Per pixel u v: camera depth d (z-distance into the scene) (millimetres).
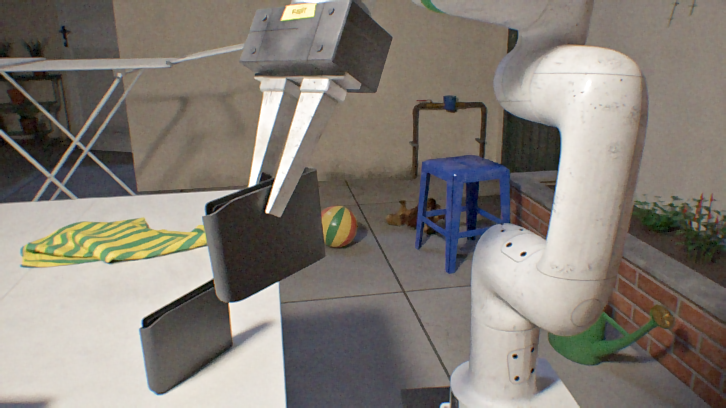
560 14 542
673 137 2325
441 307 2190
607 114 470
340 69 431
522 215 2753
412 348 1916
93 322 708
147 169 3749
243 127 3783
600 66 474
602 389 1691
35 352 644
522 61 560
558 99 499
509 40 3835
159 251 903
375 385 1723
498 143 4111
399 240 2873
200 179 3829
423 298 2264
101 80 4820
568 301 514
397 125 3967
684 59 2238
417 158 4061
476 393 667
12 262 892
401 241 2859
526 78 544
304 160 452
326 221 2692
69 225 1020
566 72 494
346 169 3990
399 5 3743
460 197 2419
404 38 3809
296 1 463
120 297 772
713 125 2112
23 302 762
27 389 578
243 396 563
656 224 2201
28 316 724
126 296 775
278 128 473
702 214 1999
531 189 2675
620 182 487
